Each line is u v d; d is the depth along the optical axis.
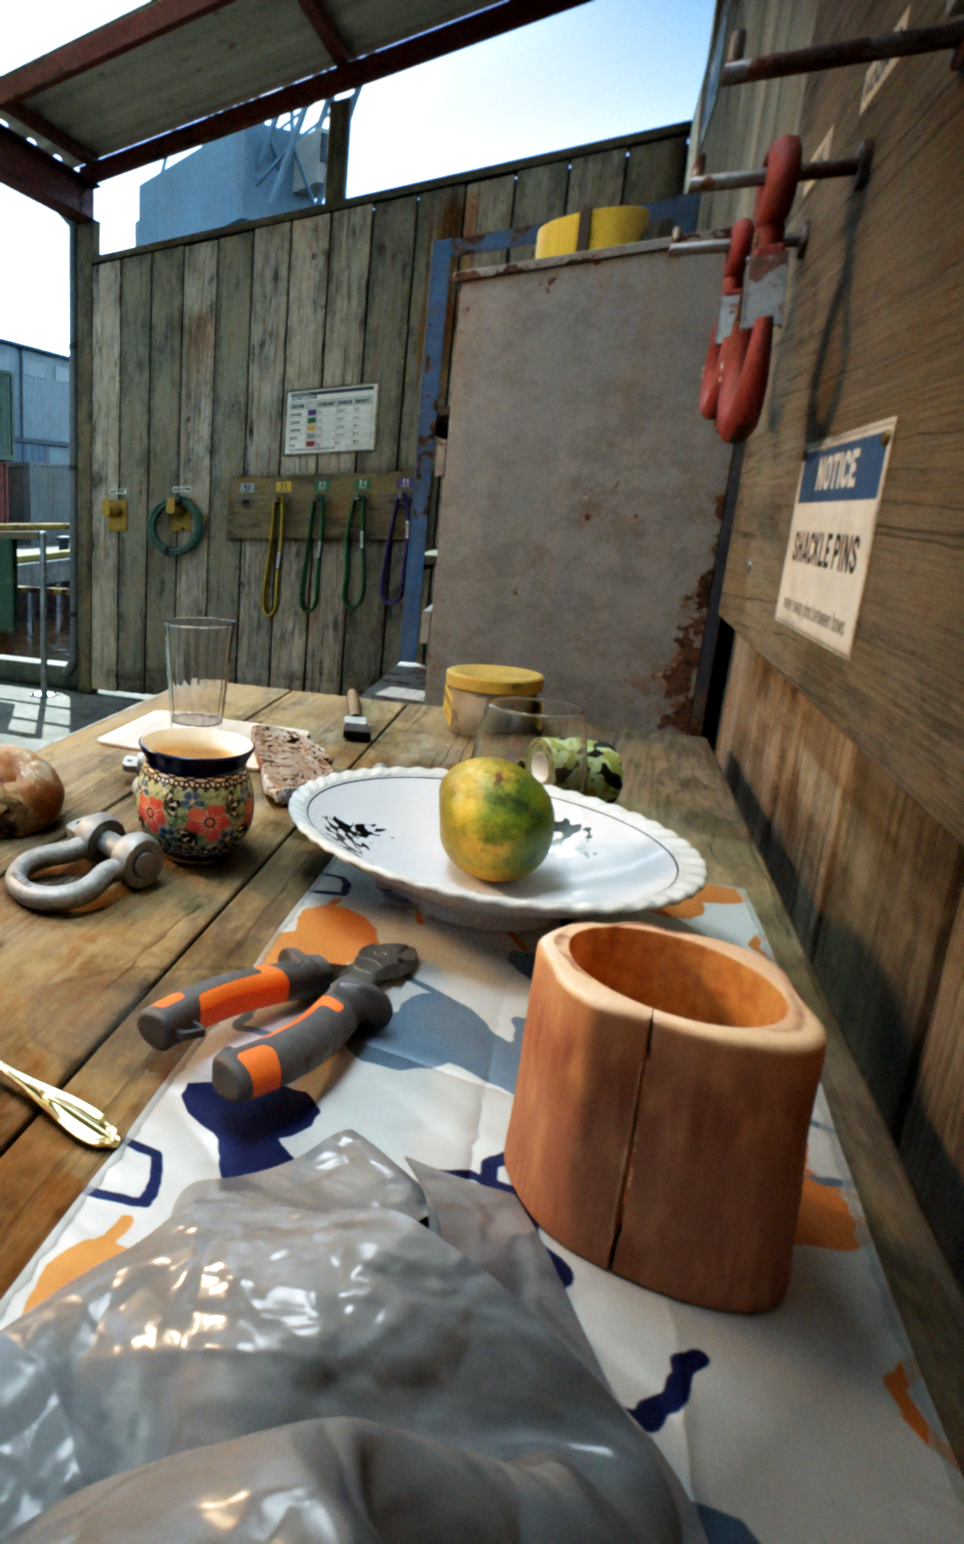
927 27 0.357
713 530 0.921
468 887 0.519
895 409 0.390
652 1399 0.235
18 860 0.564
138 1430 0.210
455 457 1.058
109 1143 0.330
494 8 3.323
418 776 0.627
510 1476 0.166
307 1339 0.210
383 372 3.777
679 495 0.933
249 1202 0.266
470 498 1.057
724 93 1.895
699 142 2.498
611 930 0.310
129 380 4.530
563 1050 0.276
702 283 0.891
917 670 0.328
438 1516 0.155
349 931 0.493
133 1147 0.330
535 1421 0.203
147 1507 0.146
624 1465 0.195
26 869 0.559
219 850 0.573
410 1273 0.217
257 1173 0.310
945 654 0.305
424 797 0.614
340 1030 0.370
